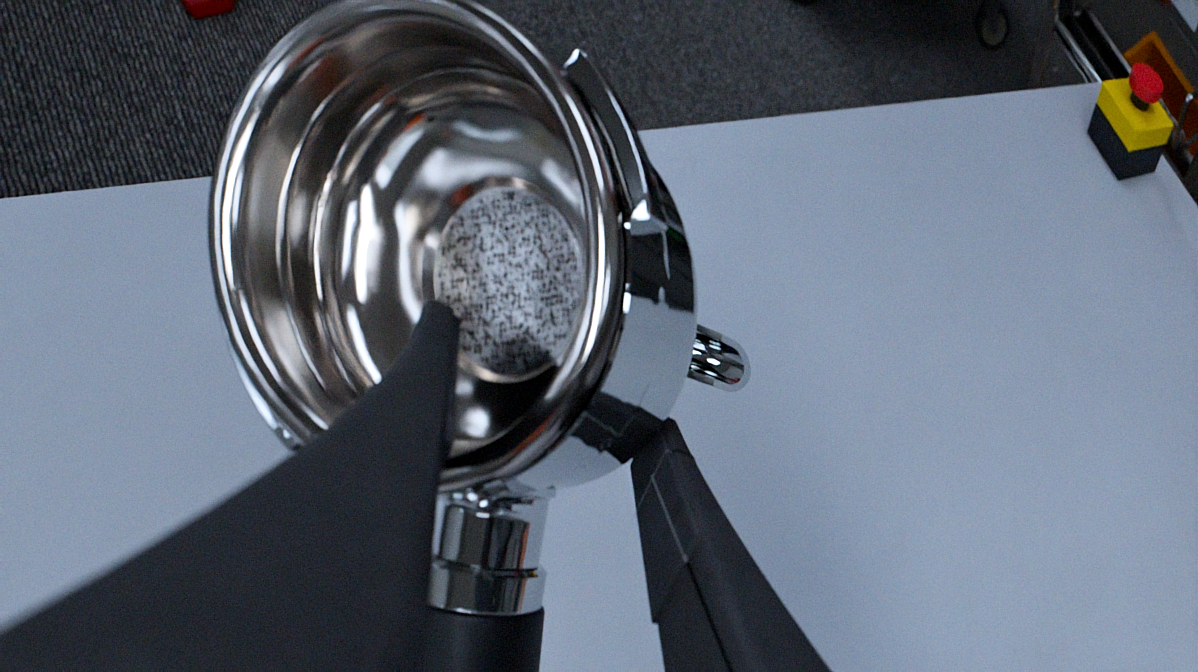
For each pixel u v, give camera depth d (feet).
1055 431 1.864
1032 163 2.310
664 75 5.198
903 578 1.504
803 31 6.063
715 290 1.600
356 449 0.256
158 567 0.176
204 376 1.130
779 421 1.532
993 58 7.134
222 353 1.153
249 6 4.083
